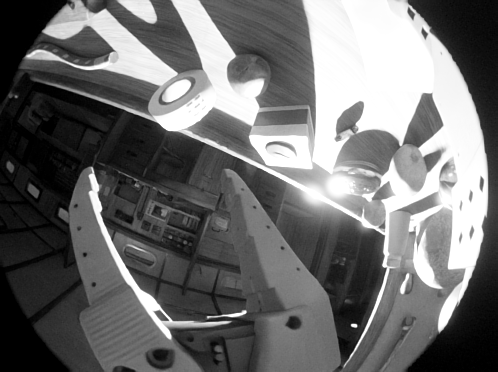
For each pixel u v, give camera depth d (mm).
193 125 205
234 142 221
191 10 69
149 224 1919
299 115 127
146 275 1722
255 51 96
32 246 686
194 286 1921
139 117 1598
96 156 1170
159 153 1850
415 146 92
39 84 830
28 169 1192
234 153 224
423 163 85
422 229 161
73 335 347
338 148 166
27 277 373
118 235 1736
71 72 131
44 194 1329
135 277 1575
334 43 68
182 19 77
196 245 1975
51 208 1299
